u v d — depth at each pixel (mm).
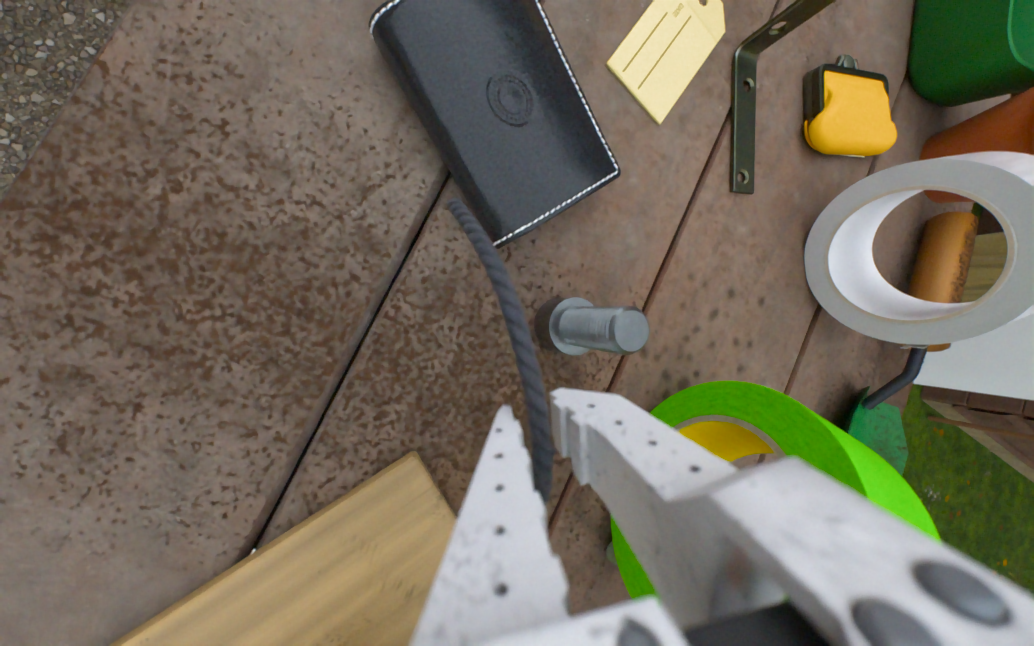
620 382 220
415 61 156
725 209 241
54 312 139
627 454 74
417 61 156
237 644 153
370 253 173
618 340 141
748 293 250
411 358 181
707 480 64
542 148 174
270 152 159
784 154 255
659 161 223
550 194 175
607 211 213
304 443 171
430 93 159
